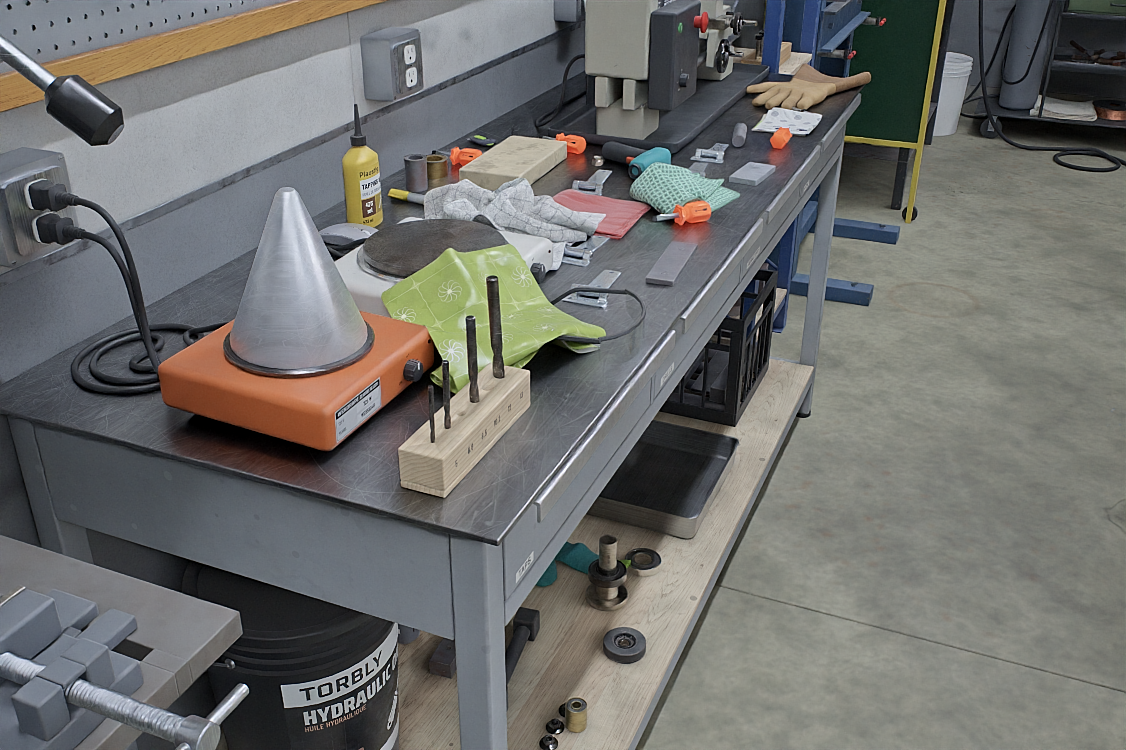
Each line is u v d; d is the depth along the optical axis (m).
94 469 1.252
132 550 1.537
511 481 1.094
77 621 0.803
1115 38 5.466
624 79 2.091
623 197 1.868
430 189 1.906
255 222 1.654
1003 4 5.600
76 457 1.256
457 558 1.080
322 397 1.118
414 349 1.236
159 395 1.250
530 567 1.188
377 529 1.108
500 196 1.607
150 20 1.354
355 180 1.684
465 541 1.066
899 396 3.114
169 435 1.172
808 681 2.111
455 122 2.173
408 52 1.844
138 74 1.384
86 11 1.261
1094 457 2.827
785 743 1.973
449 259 1.363
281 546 1.178
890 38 4.118
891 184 4.816
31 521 1.358
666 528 2.250
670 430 2.545
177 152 1.474
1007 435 2.924
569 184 1.931
